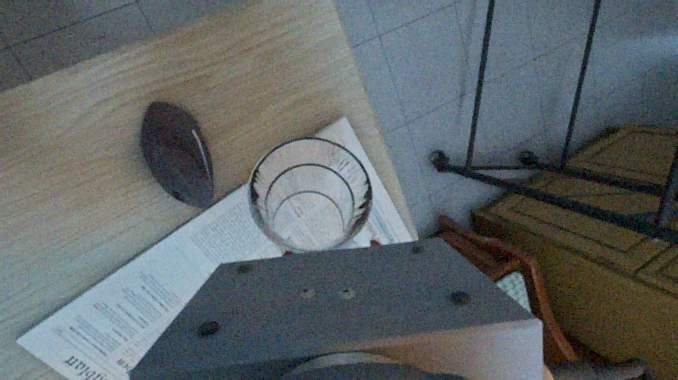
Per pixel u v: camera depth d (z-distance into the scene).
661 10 1.683
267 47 0.395
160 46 0.358
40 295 0.378
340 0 1.139
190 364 0.093
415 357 0.095
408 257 0.154
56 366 0.392
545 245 1.233
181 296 0.423
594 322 1.196
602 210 0.818
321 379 0.055
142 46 0.353
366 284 0.131
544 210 1.349
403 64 1.277
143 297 0.407
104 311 0.395
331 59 0.424
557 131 1.645
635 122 1.831
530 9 1.411
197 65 0.375
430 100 1.356
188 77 0.375
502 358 0.096
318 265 0.156
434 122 1.389
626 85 1.732
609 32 1.598
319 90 0.429
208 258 0.422
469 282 0.123
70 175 0.359
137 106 0.365
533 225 1.295
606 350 1.210
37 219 0.359
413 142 1.379
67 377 0.400
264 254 0.447
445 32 1.303
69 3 0.899
